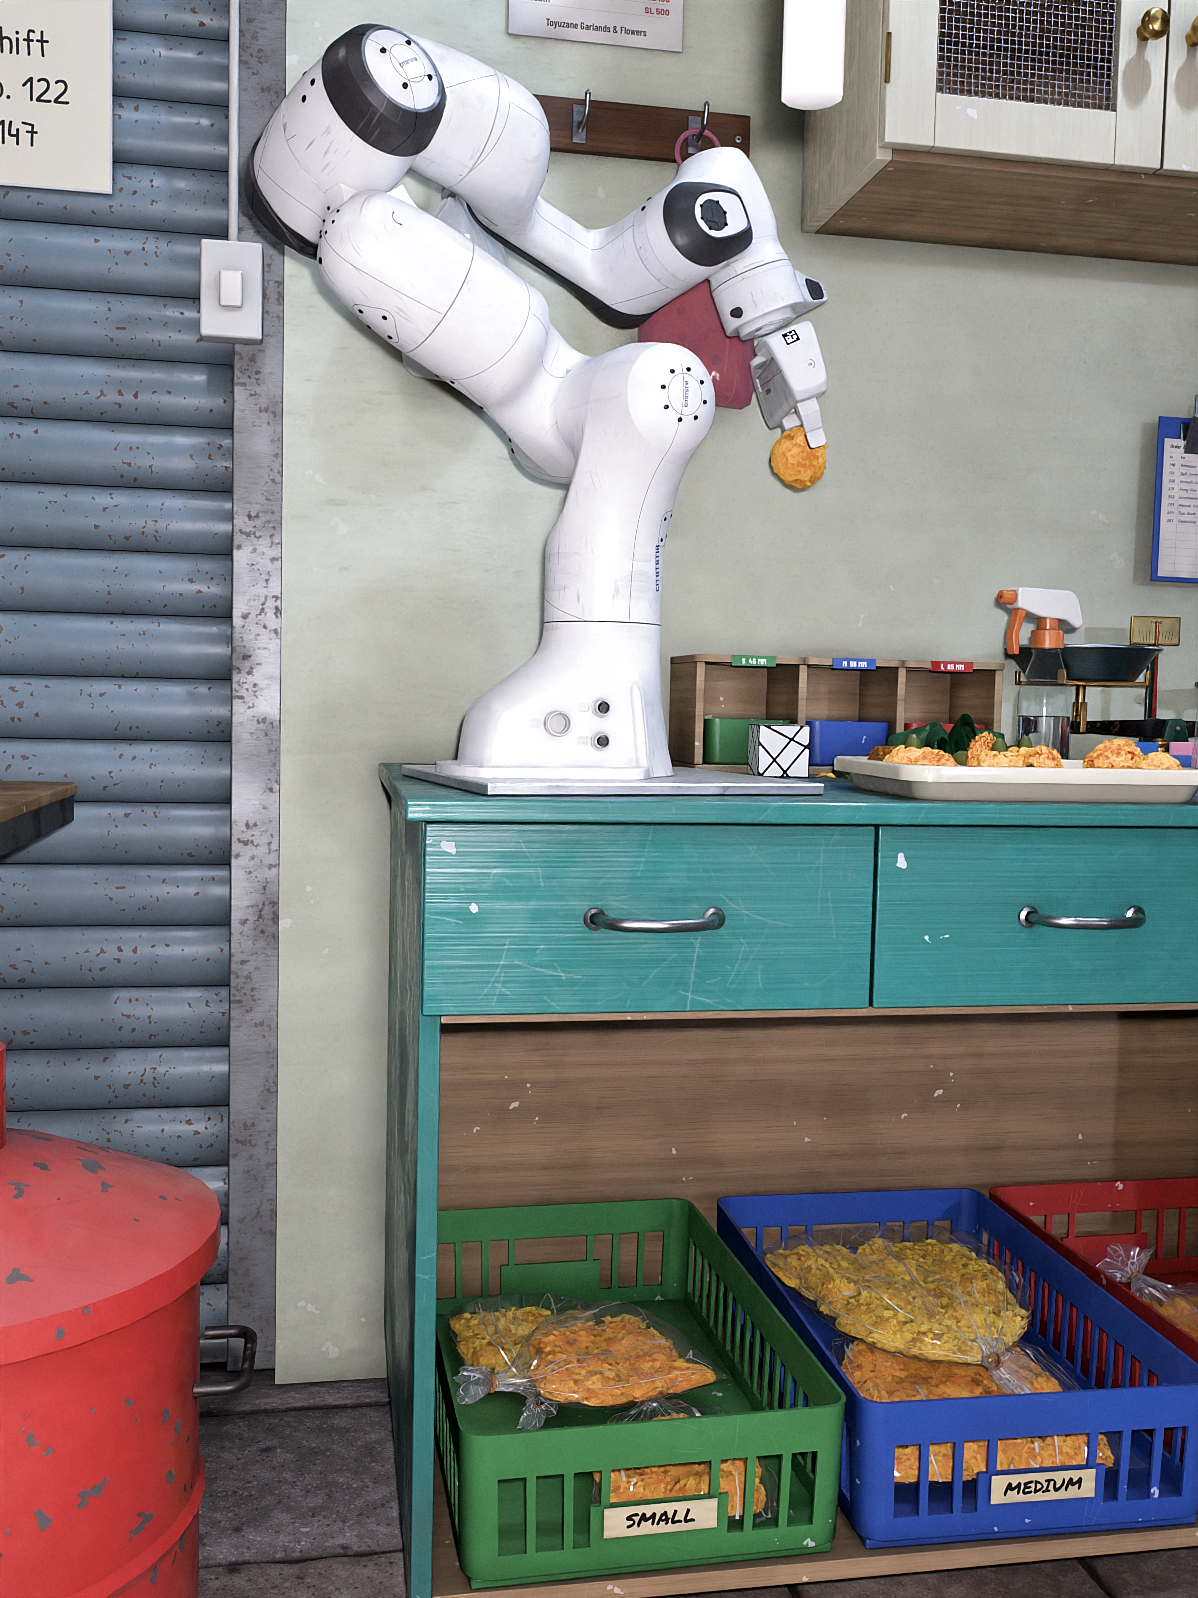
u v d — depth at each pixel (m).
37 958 1.747
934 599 1.851
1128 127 1.565
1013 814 1.224
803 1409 1.262
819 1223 1.823
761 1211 1.810
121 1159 0.935
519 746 1.289
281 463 1.731
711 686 1.771
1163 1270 1.914
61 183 1.689
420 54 1.161
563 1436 1.218
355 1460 1.596
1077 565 1.884
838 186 1.650
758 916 1.204
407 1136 1.319
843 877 1.215
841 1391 1.297
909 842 1.224
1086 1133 1.929
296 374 1.689
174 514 1.742
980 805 1.219
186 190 1.719
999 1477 1.297
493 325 1.227
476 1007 1.166
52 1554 0.780
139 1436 0.824
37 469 1.713
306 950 1.737
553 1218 1.759
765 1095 1.843
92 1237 0.821
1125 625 1.902
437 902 1.154
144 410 1.730
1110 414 1.878
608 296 1.517
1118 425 1.881
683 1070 1.821
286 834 1.723
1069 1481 1.309
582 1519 1.306
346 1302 1.775
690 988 1.198
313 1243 1.763
